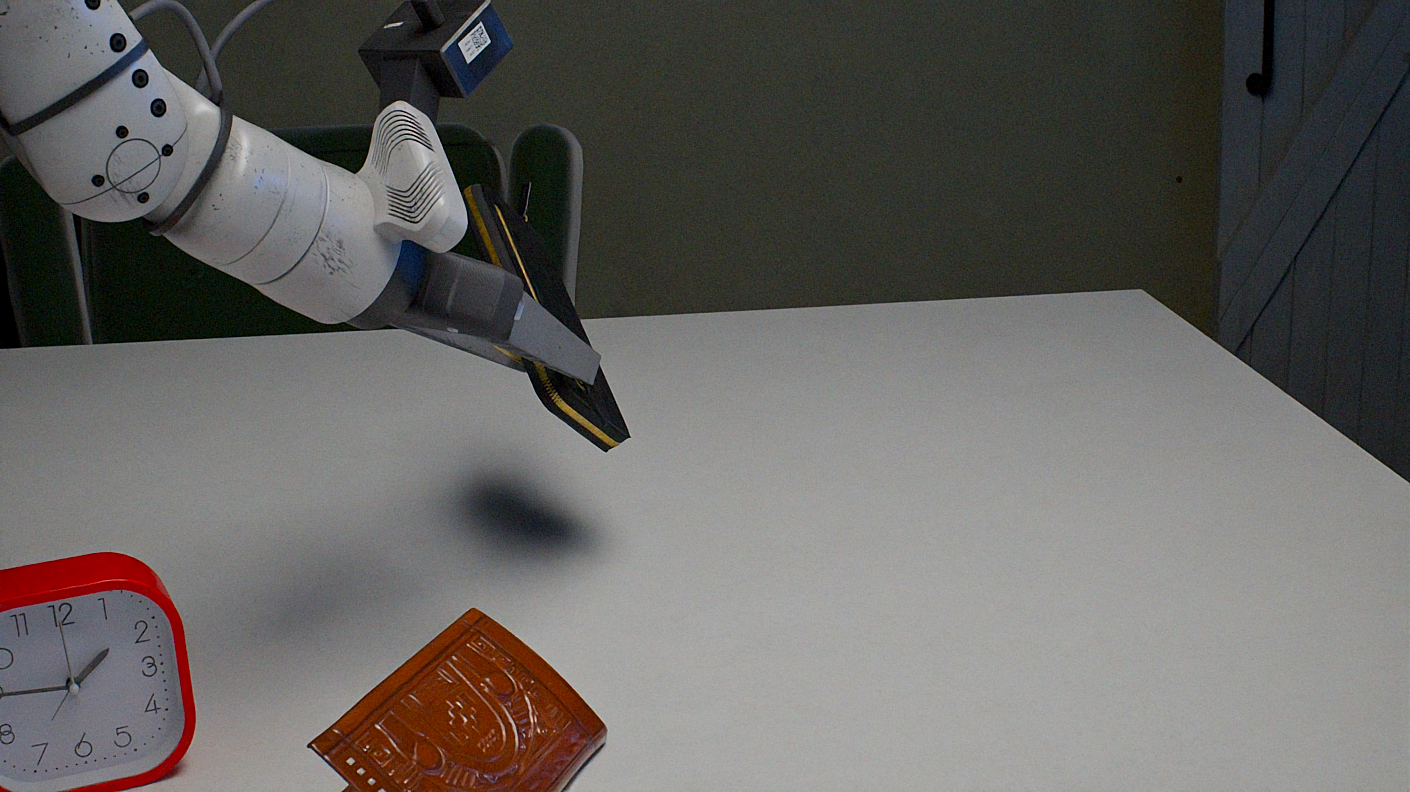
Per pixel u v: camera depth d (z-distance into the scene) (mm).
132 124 696
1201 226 2734
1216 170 2714
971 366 1426
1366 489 1121
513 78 2535
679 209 2615
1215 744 805
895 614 966
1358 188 2686
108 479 1207
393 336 1564
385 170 842
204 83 828
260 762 814
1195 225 2732
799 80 2591
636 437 1276
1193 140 2697
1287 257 2677
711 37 2559
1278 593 969
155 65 704
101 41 682
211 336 2305
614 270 2624
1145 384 1363
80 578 764
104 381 1445
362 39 2492
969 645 923
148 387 1426
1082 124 2666
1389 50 2617
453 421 1322
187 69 2467
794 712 857
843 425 1290
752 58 2574
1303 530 1058
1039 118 2655
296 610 988
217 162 762
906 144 2637
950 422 1289
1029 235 2698
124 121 693
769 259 2652
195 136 780
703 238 2630
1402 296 2743
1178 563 1018
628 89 2561
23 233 2193
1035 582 1001
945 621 954
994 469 1188
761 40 2569
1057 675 885
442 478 1200
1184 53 2661
